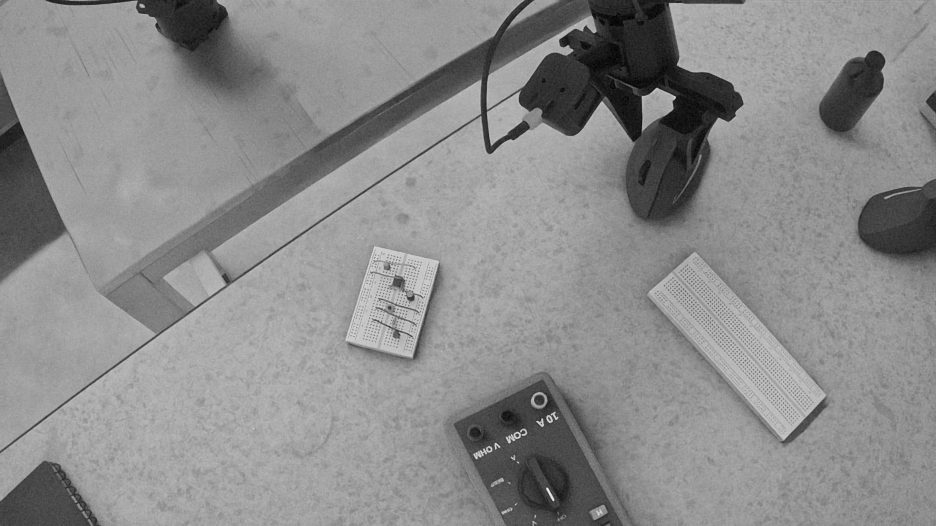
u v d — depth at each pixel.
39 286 1.625
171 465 0.611
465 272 0.663
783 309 0.645
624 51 0.548
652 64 0.555
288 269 0.667
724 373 0.619
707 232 0.671
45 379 1.552
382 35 0.720
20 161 1.738
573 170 0.693
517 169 0.694
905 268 0.654
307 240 0.676
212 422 0.624
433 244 0.672
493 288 0.658
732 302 0.639
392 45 0.716
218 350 0.644
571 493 0.564
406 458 0.612
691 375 0.629
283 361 0.640
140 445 0.617
